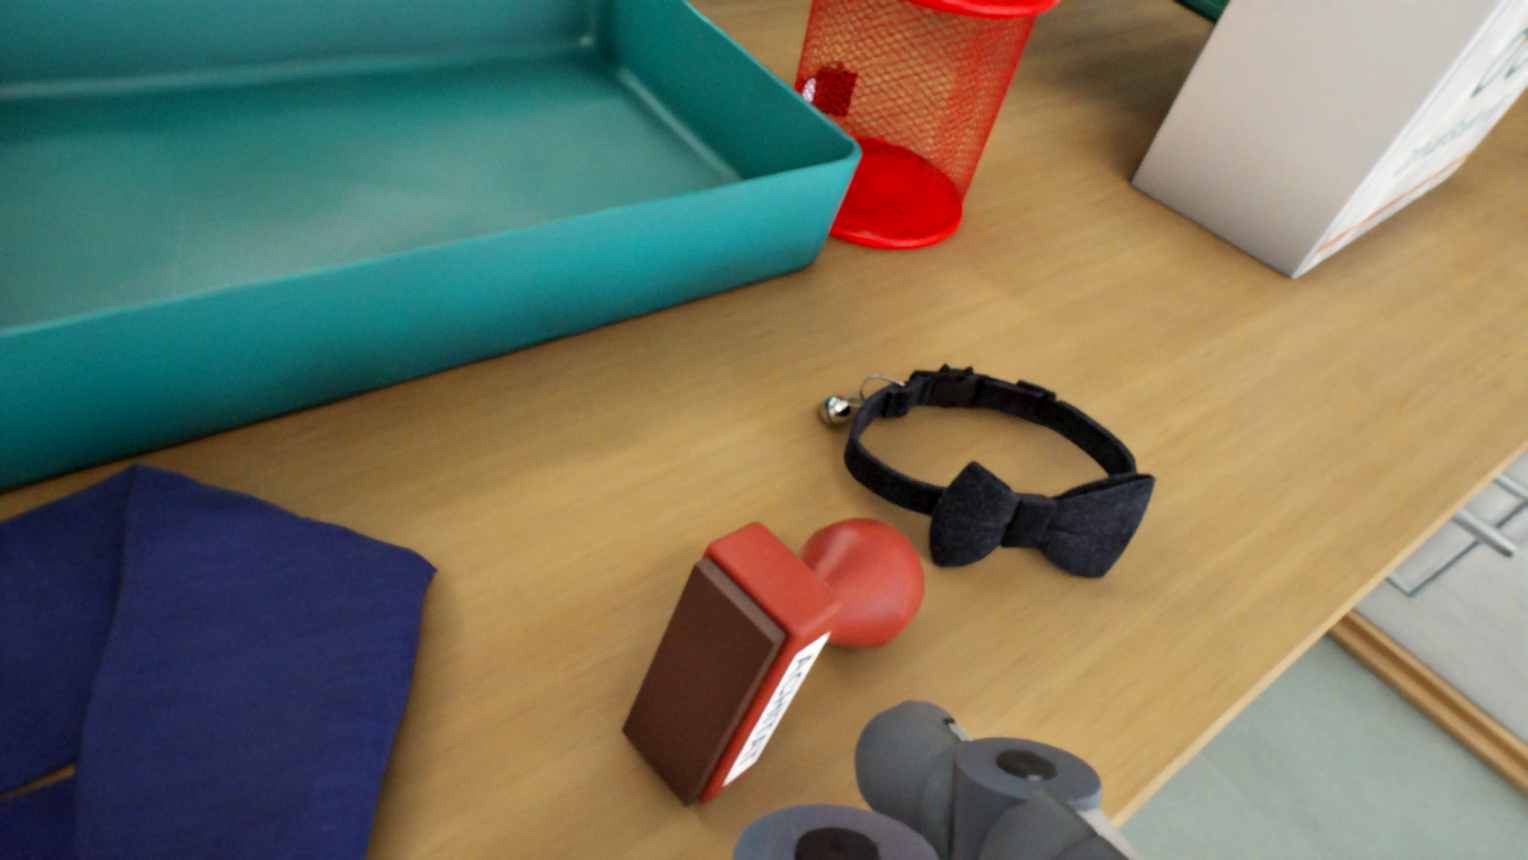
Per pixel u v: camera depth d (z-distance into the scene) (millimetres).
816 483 272
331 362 245
